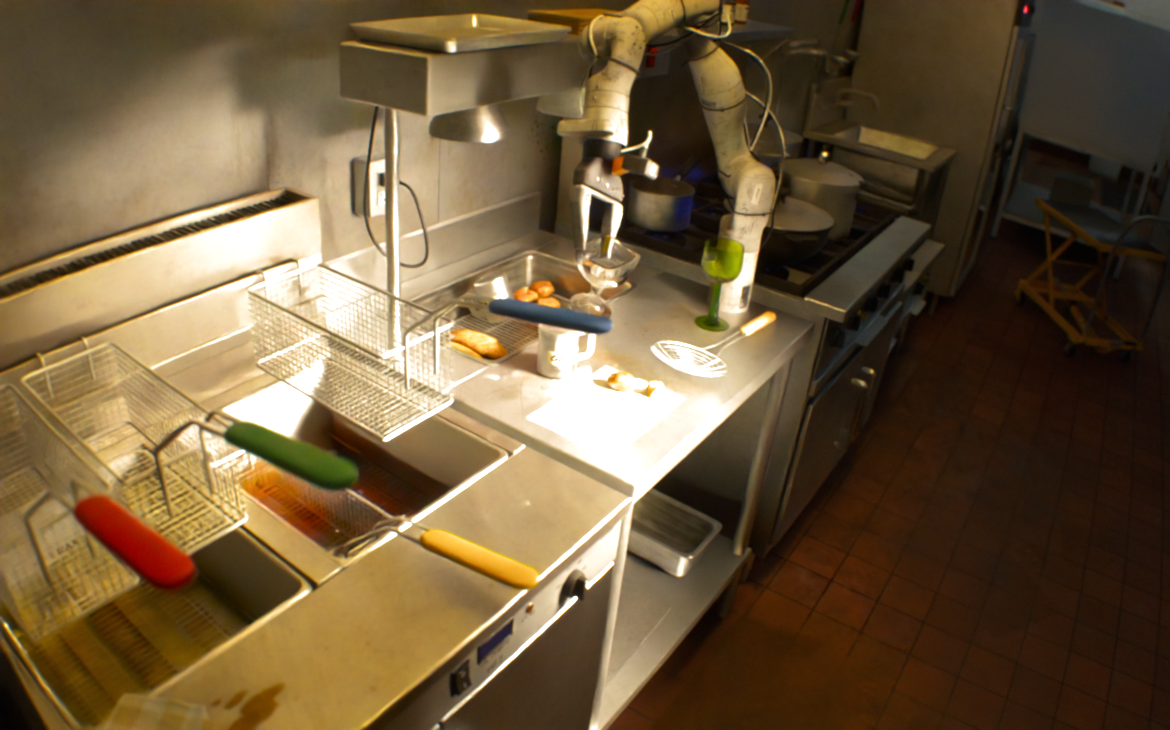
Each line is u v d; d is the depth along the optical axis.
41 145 1.044
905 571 2.411
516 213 2.046
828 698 1.967
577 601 1.197
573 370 1.488
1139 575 2.412
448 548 0.998
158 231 1.223
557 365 1.463
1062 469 2.968
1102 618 2.232
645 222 2.117
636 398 1.441
